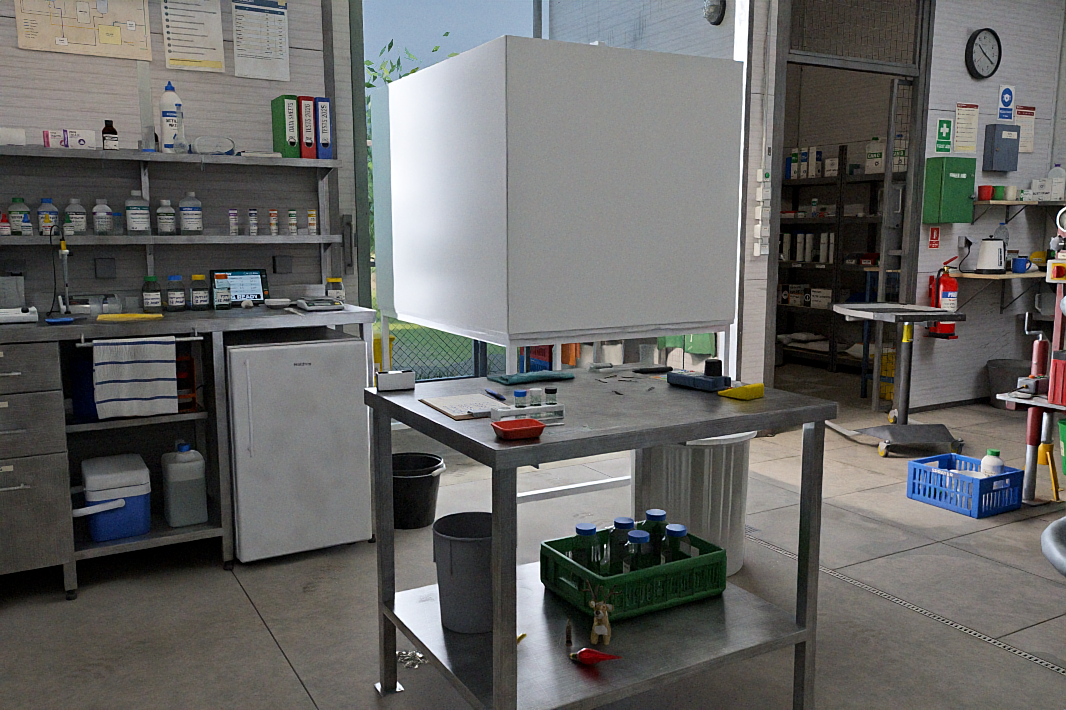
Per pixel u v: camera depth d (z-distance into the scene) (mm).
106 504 2965
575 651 2013
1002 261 5605
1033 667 2465
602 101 3229
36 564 2826
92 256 3292
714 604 2263
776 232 4989
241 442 3051
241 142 3502
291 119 3354
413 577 3079
